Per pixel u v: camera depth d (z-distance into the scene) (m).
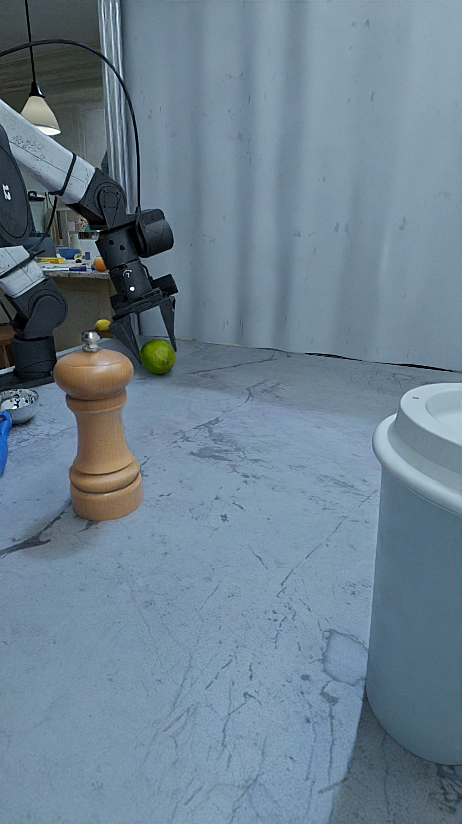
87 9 3.682
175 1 0.740
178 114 0.808
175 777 0.181
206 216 0.844
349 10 0.648
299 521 0.351
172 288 0.793
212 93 0.763
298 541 0.328
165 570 0.297
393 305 0.765
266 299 0.861
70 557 0.307
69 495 0.380
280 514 0.360
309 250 0.791
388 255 0.737
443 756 0.182
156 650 0.238
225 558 0.309
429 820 0.167
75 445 0.470
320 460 0.448
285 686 0.220
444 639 0.155
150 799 0.173
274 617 0.261
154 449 0.465
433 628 0.157
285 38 0.696
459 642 0.152
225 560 0.307
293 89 0.711
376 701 0.201
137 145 0.623
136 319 0.975
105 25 0.761
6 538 0.324
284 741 0.195
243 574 0.295
